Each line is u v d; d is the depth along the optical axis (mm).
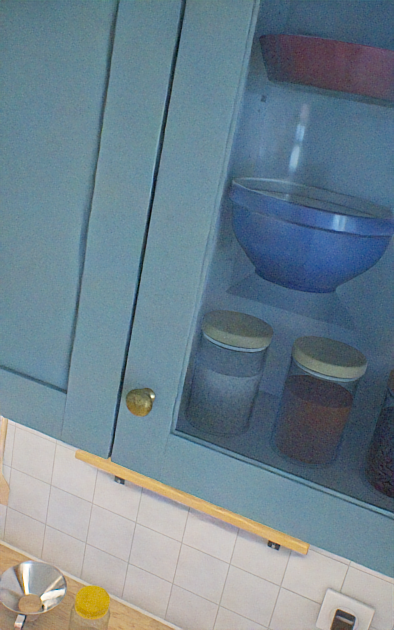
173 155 662
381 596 1065
